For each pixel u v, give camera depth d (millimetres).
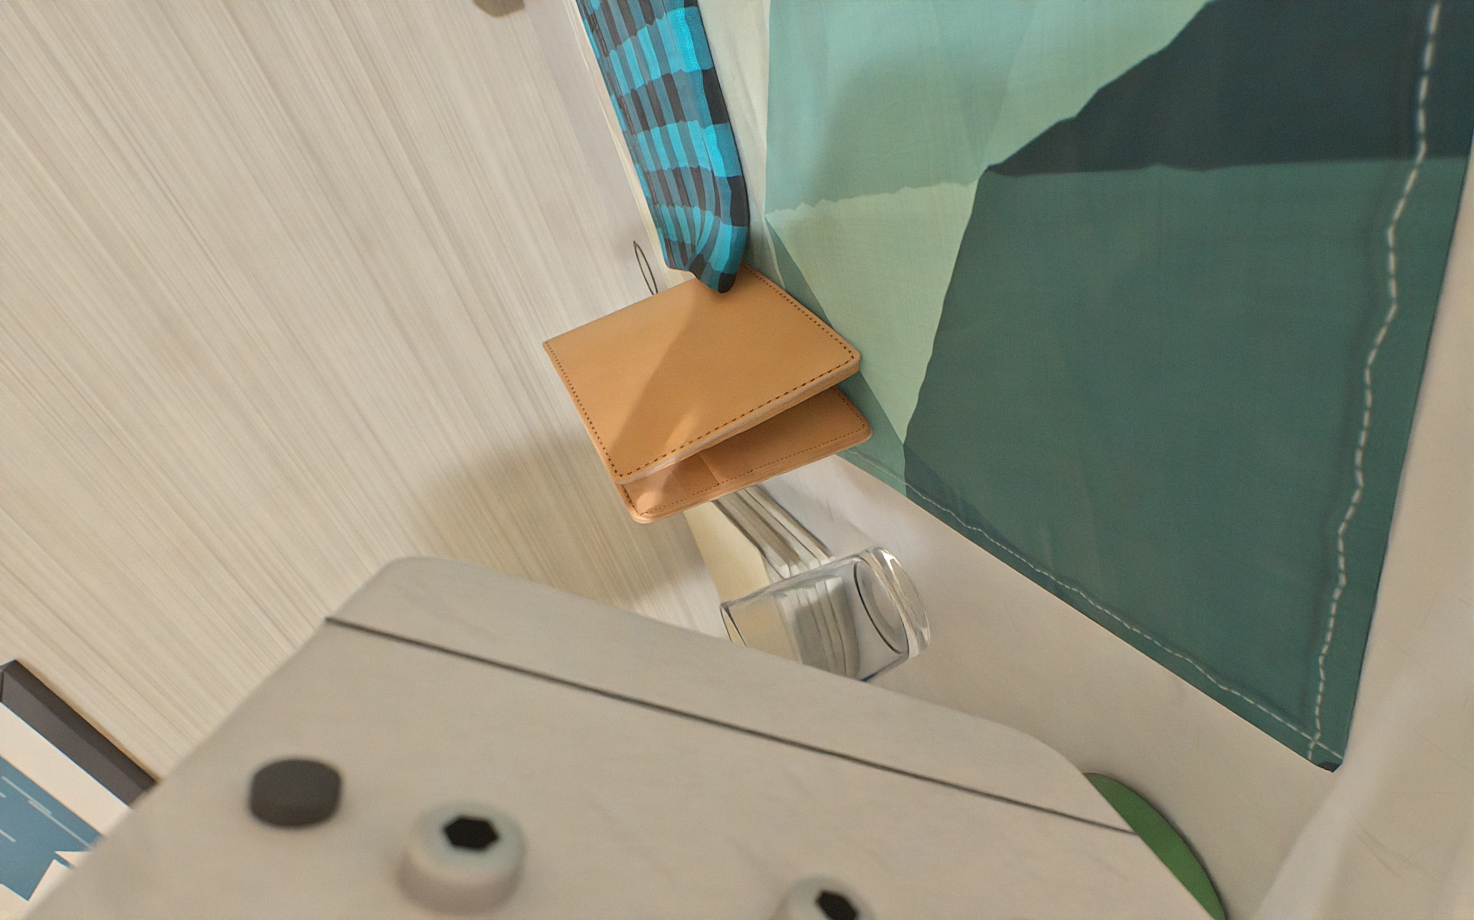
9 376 508
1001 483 194
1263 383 110
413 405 594
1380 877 134
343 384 572
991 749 82
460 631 61
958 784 71
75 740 616
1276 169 94
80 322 507
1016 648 232
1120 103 111
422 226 541
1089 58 112
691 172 301
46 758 620
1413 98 78
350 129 503
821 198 215
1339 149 87
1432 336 87
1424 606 103
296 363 556
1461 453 90
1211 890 183
